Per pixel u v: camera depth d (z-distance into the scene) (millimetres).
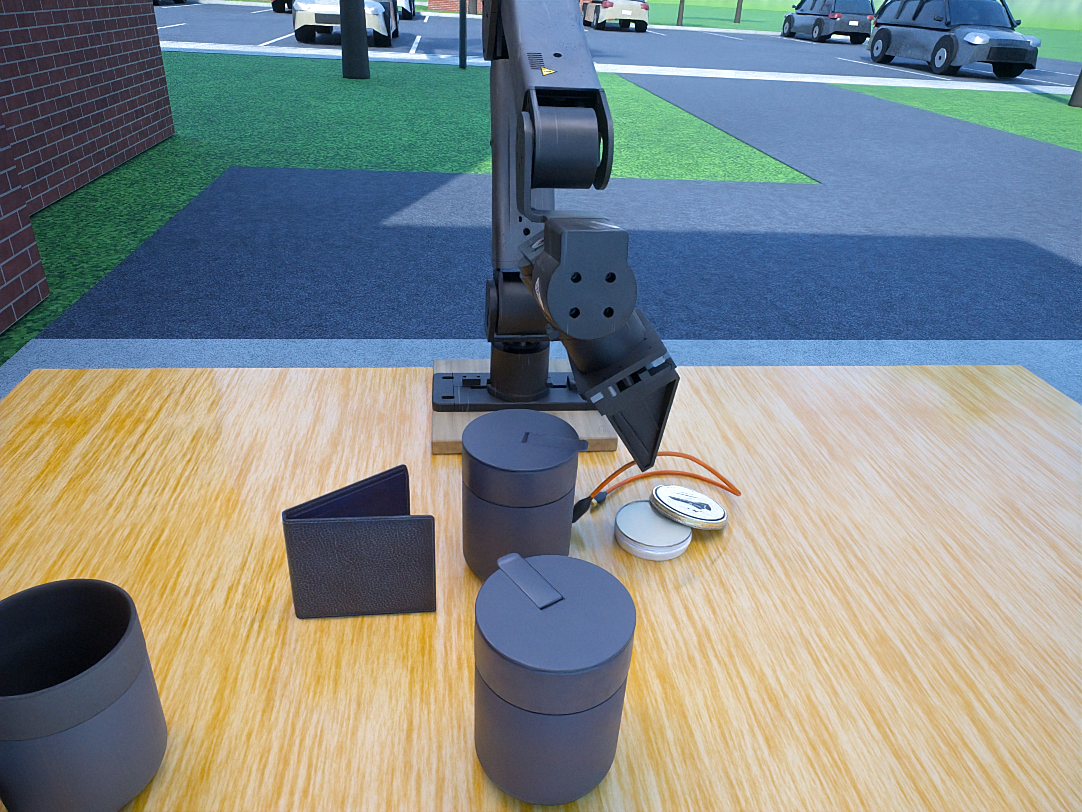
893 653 569
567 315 494
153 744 434
